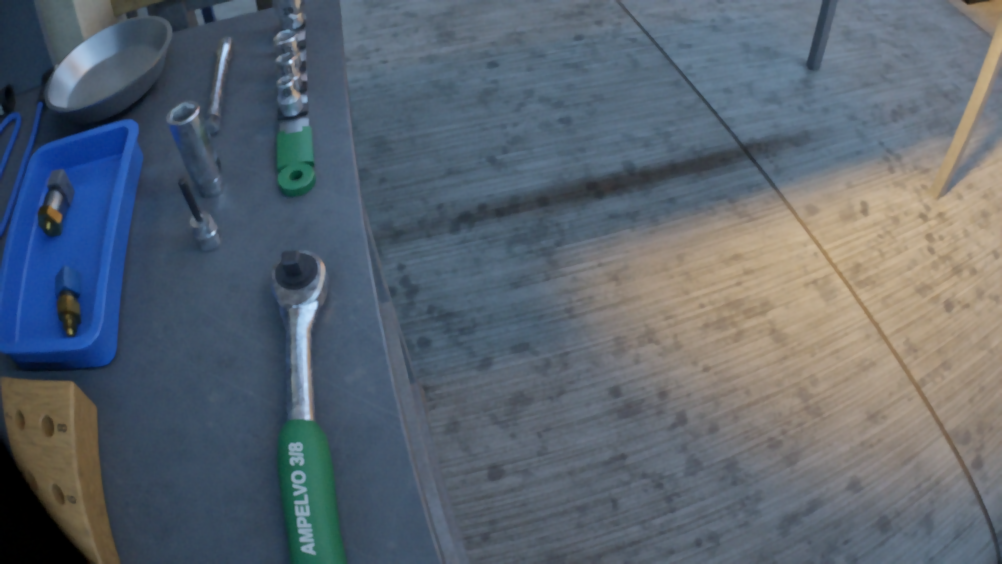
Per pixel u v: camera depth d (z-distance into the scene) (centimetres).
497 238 147.2
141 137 42.1
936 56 218.6
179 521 20.4
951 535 78.9
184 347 28.5
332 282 32.9
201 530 20.4
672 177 163.7
